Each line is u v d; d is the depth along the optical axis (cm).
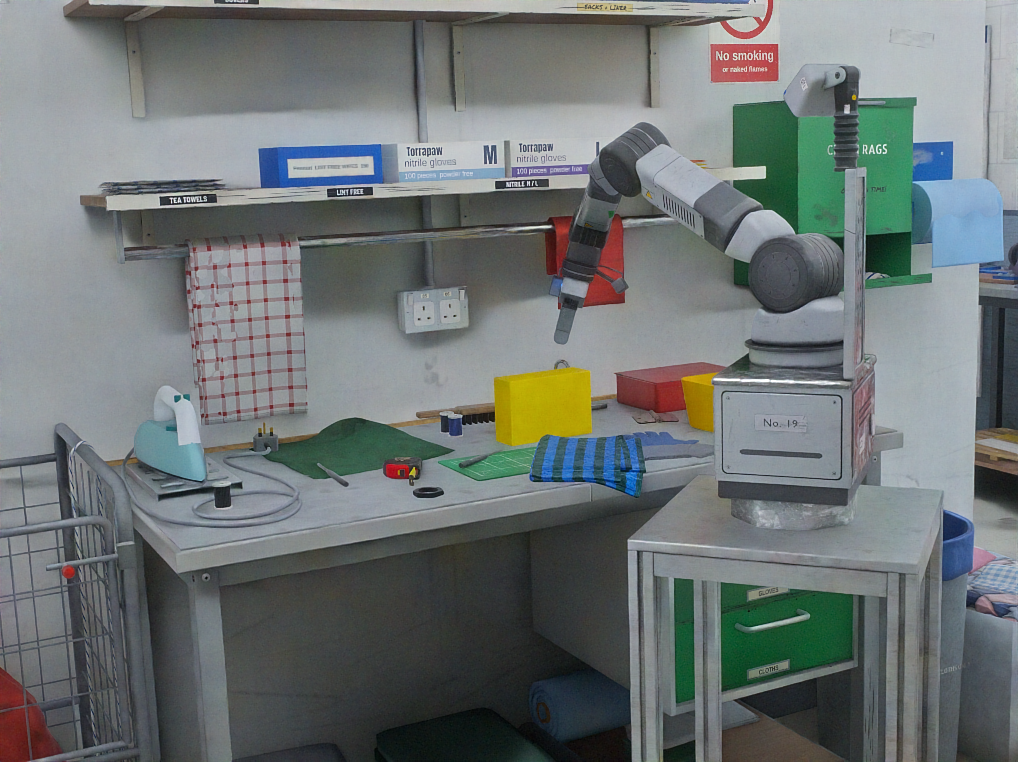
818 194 297.1
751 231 205.7
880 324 343.1
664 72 302.7
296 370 252.6
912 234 324.7
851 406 191.5
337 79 267.3
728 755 282.7
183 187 239.0
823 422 192.8
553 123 291.3
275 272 248.1
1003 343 587.6
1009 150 574.2
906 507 211.1
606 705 289.2
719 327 319.5
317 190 241.8
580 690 287.9
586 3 262.0
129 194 234.0
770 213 209.0
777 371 199.9
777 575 191.2
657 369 301.4
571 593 279.7
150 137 251.9
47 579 254.1
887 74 333.0
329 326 273.6
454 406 289.4
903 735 187.9
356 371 277.7
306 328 271.4
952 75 343.0
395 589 288.7
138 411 257.8
